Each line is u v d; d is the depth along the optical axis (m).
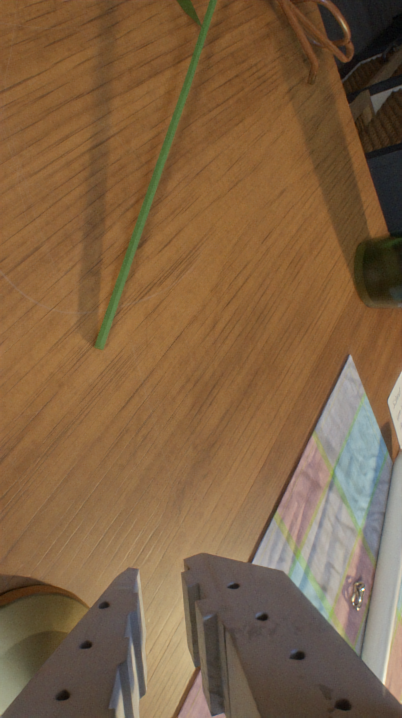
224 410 0.330
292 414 0.392
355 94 1.654
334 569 0.426
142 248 0.284
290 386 0.391
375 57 2.150
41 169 0.238
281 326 0.386
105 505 0.256
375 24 2.694
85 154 0.258
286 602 0.087
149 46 0.296
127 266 0.263
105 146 0.268
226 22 0.353
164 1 0.307
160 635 0.279
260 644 0.077
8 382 0.221
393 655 0.508
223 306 0.335
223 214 0.340
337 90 0.480
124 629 0.085
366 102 1.608
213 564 0.101
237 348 0.344
